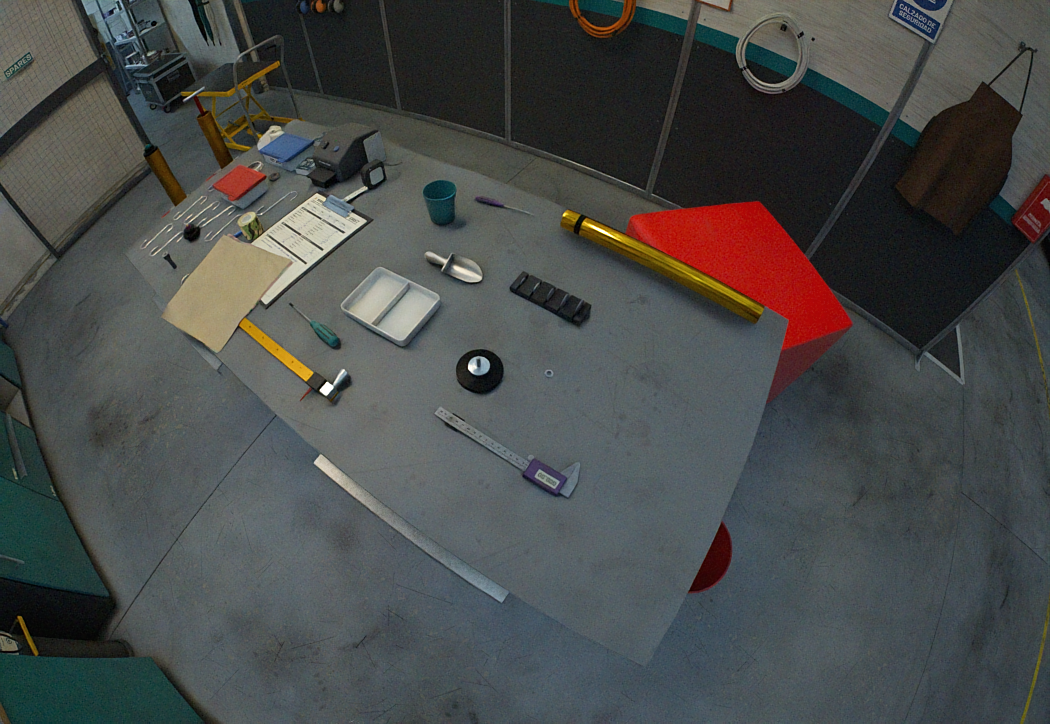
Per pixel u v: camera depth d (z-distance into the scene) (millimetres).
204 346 838
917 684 903
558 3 1582
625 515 609
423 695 1114
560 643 1205
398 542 1382
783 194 1706
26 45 1166
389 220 935
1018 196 815
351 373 737
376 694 1109
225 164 1185
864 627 1100
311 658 1159
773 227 1308
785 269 1202
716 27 1295
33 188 1835
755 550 1320
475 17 1857
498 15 1787
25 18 1023
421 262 865
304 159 1062
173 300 838
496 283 833
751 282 1167
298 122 1227
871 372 1677
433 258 841
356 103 2912
